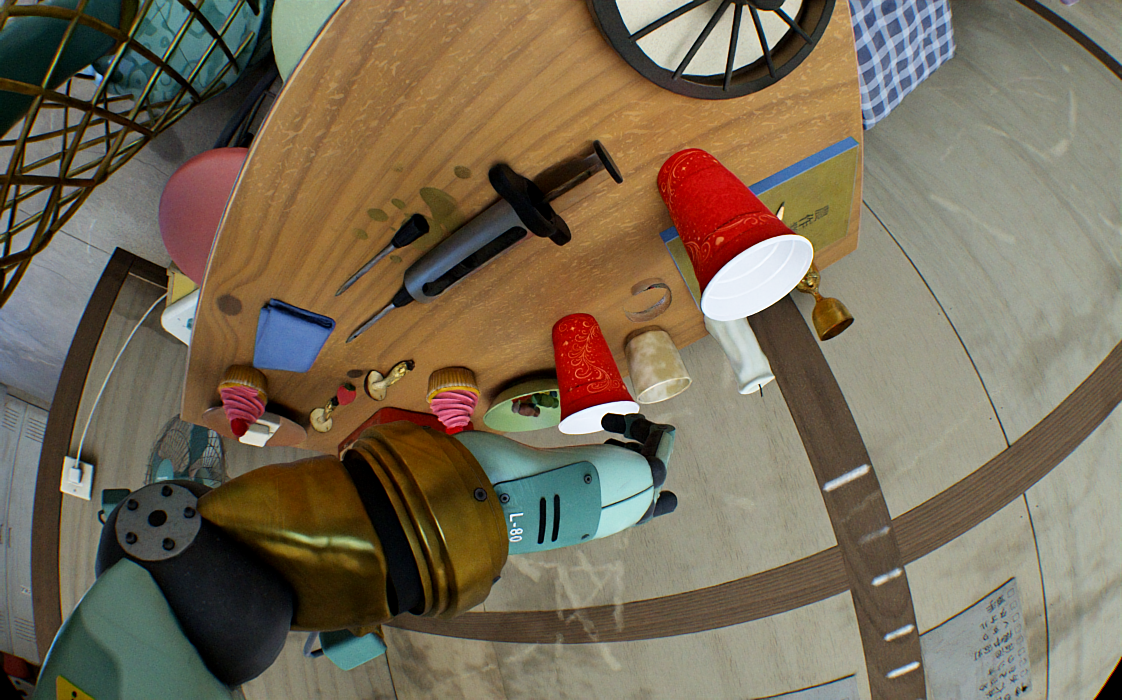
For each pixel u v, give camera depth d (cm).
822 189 28.2
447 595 7.9
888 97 33.4
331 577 6.5
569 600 52.4
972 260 30.8
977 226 30.6
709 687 34.3
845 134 24.2
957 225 32.9
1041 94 19.6
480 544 8.5
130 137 39.9
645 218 29.7
